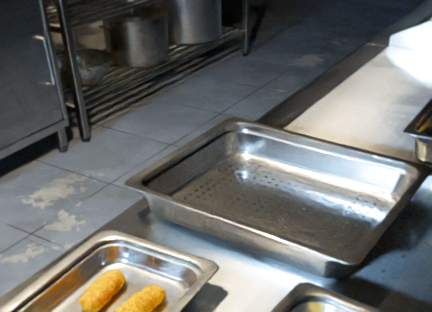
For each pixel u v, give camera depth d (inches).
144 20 113.32
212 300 26.25
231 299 26.29
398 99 45.80
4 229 82.58
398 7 184.75
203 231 30.09
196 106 119.23
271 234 26.68
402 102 45.28
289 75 133.89
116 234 28.36
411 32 55.40
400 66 52.25
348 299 24.17
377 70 51.44
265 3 191.14
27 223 83.79
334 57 144.30
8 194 90.68
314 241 29.79
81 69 103.55
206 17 129.46
